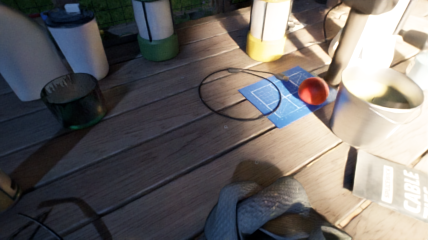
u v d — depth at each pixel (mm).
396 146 419
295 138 429
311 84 464
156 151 403
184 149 407
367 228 318
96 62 505
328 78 559
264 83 541
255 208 266
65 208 331
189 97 505
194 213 329
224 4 2396
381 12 412
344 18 791
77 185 356
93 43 481
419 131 446
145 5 511
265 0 510
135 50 639
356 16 454
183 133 433
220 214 273
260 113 474
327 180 369
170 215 327
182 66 599
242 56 627
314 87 460
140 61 601
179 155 398
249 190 297
